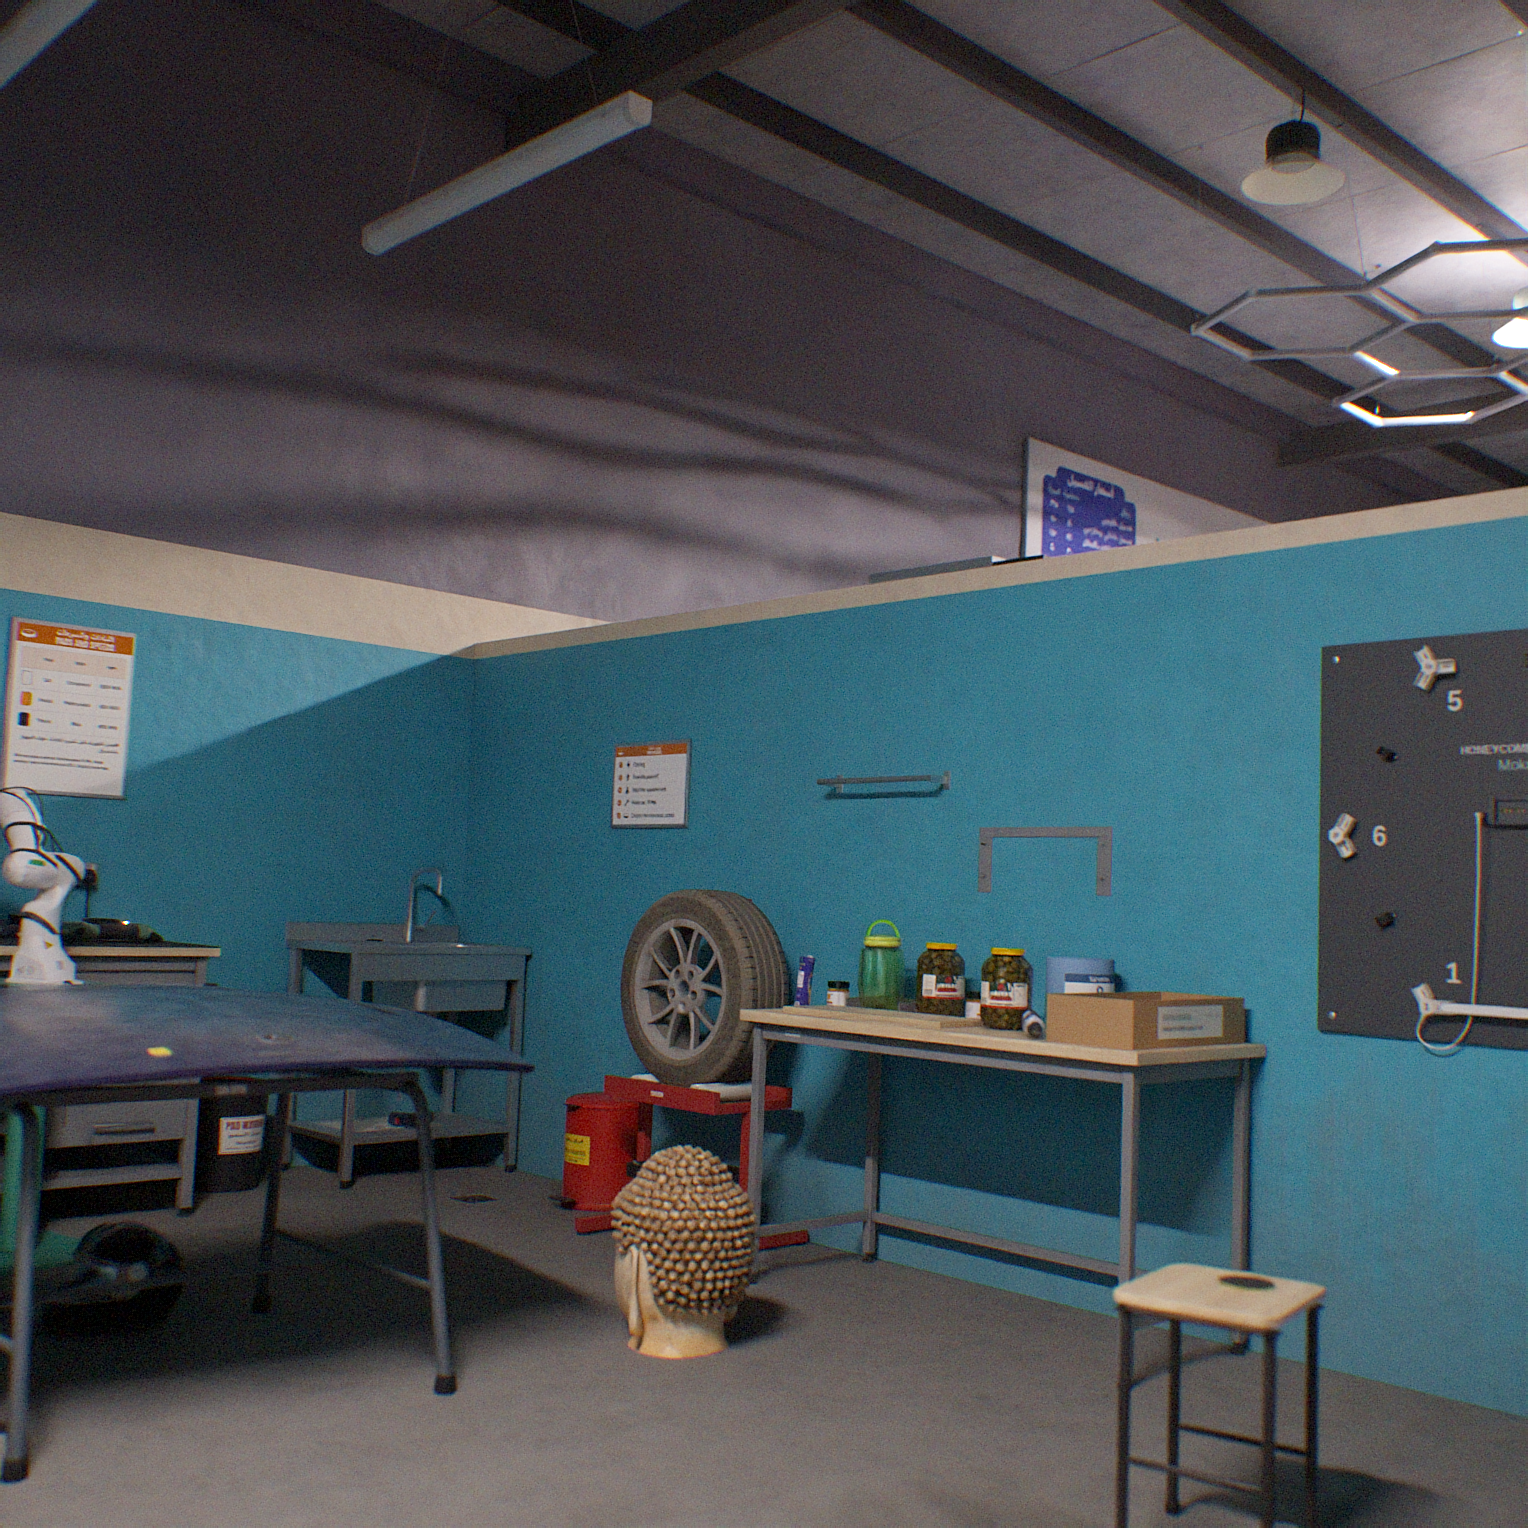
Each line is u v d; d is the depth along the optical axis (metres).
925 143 8.049
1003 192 8.566
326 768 6.785
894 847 5.429
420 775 7.090
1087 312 10.236
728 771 6.042
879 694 5.536
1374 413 11.686
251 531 6.593
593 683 6.668
